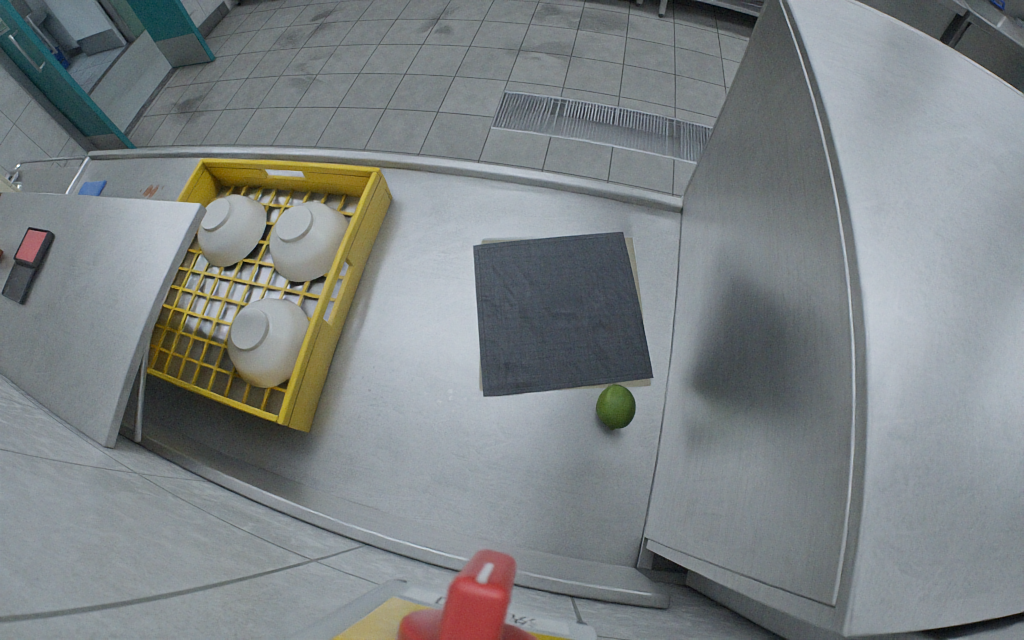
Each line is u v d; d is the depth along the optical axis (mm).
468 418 733
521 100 2190
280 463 713
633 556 643
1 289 515
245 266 858
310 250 788
